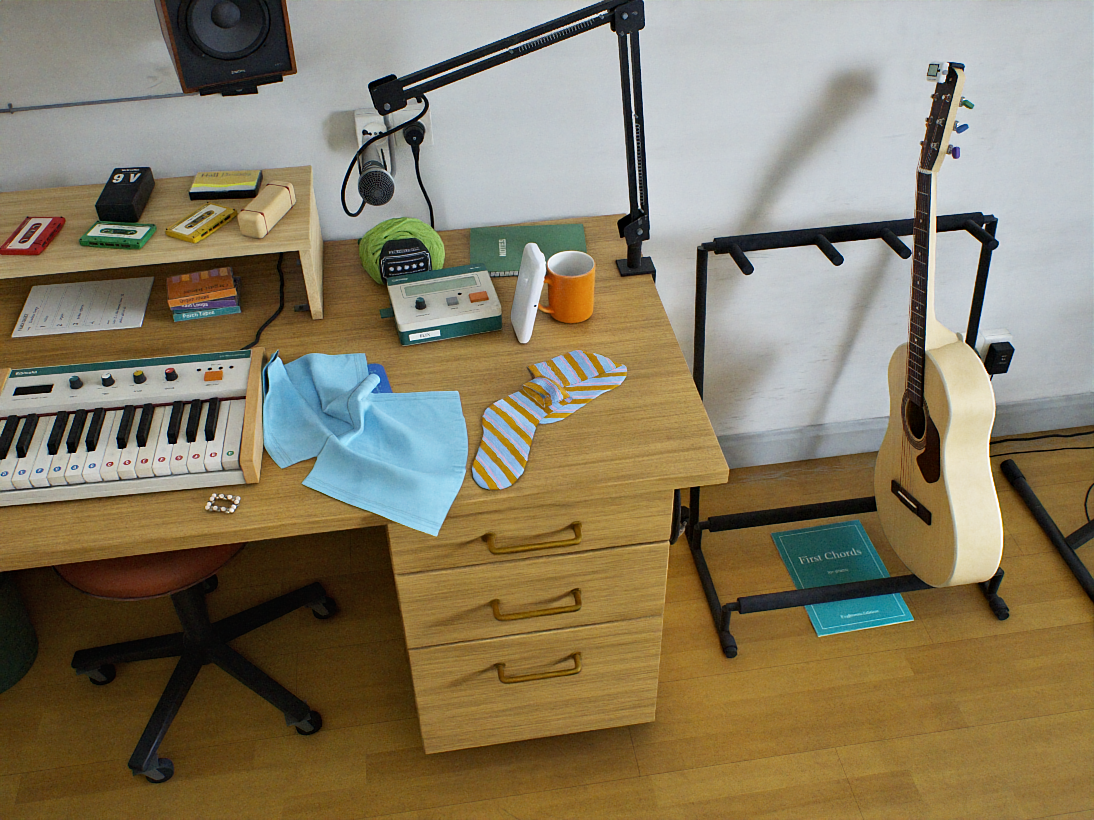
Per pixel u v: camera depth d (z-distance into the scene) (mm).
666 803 1947
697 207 2113
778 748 2027
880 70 1980
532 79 1889
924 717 2072
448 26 1806
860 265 2268
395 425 1581
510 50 1558
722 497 2521
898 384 2170
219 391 1583
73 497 1499
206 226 1714
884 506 2312
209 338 1787
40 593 2338
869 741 2035
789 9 1877
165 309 1851
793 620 2250
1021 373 2551
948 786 1963
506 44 1555
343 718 2091
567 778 1988
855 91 2000
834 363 2439
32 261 1669
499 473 1529
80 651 2110
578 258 1797
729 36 1893
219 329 1805
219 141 1876
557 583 1669
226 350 1762
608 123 1966
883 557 2375
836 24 1909
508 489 1511
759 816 1926
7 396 1582
